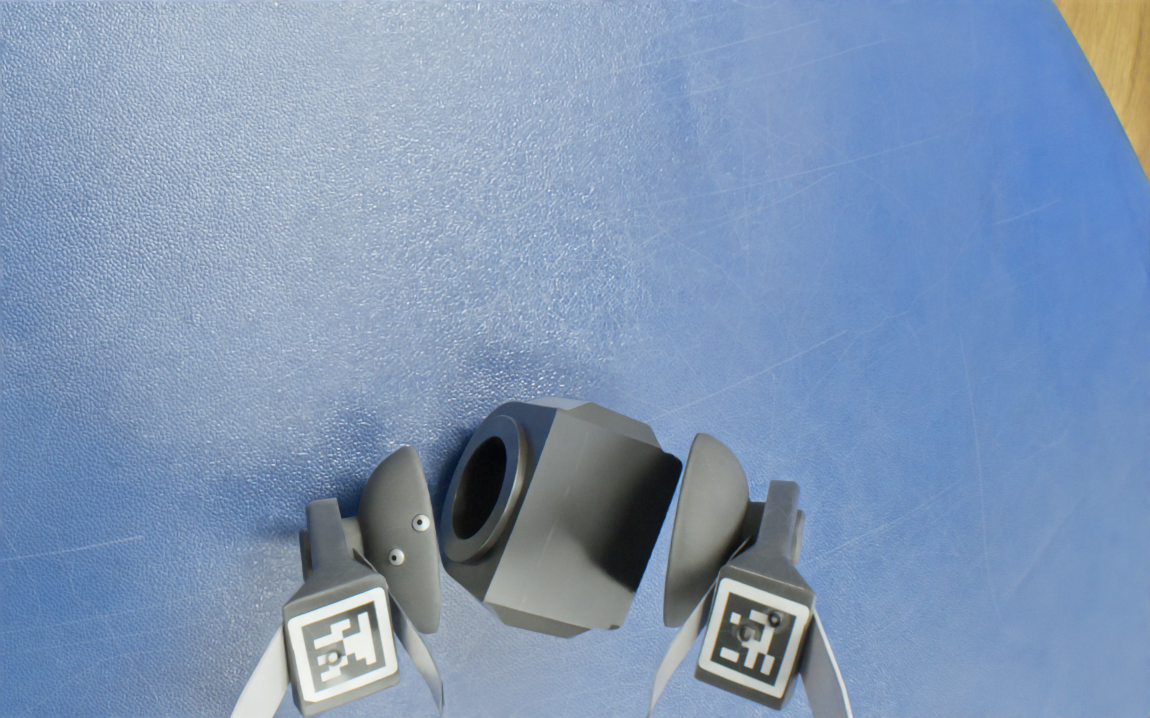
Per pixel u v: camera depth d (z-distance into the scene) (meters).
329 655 0.148
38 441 0.207
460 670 0.207
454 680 0.207
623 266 0.221
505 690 0.208
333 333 0.214
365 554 0.175
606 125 0.225
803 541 0.217
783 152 0.229
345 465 0.211
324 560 0.159
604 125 0.225
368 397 0.213
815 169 0.229
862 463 0.221
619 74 0.226
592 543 0.169
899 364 0.225
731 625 0.128
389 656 0.151
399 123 0.220
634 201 0.223
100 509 0.206
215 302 0.213
